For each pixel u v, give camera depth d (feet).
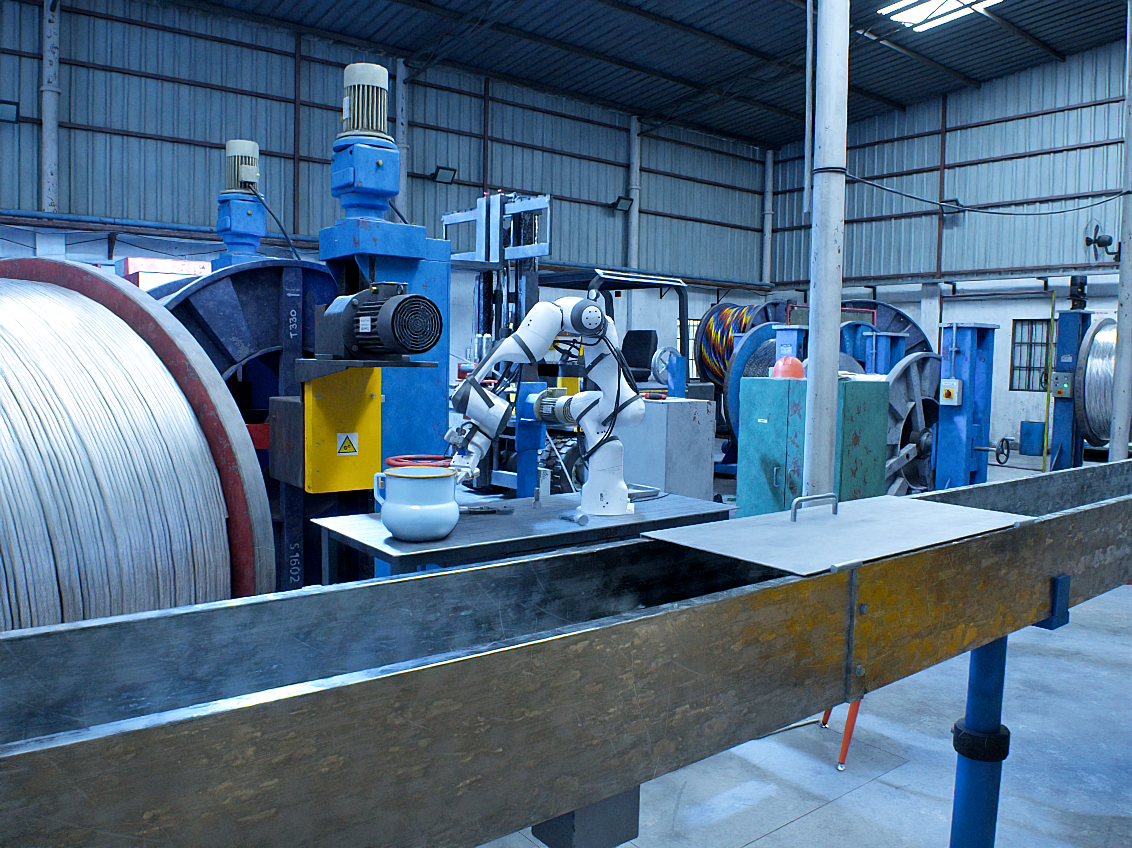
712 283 52.290
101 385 6.295
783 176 57.044
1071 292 30.759
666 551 4.436
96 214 33.716
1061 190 43.184
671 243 53.021
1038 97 43.844
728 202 55.986
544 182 46.848
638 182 49.971
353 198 12.119
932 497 6.039
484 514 8.927
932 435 20.797
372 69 12.037
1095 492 7.911
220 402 6.976
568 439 24.706
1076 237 42.669
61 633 2.756
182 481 6.554
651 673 3.204
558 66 42.795
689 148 53.359
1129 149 25.142
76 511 5.617
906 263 50.288
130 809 2.107
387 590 3.476
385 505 7.605
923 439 21.364
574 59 42.173
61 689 2.762
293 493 13.108
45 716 2.736
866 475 16.568
